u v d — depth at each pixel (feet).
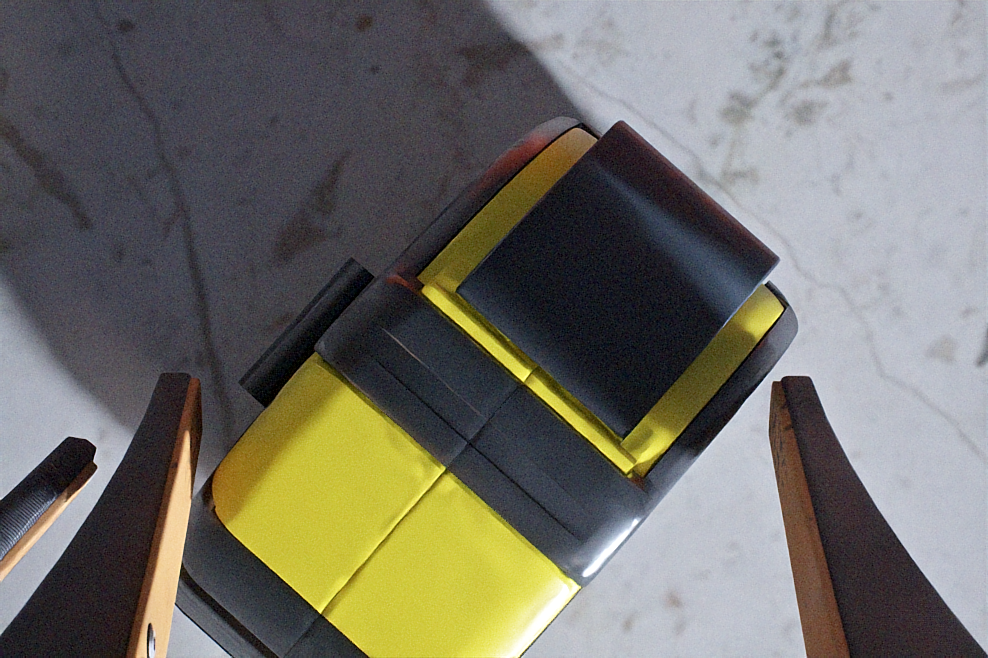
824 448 0.981
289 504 0.979
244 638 1.026
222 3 1.254
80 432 1.213
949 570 1.235
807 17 1.277
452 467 0.963
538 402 0.968
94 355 1.220
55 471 0.982
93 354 1.220
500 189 1.012
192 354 1.224
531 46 1.263
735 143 1.263
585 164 1.004
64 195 1.232
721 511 1.231
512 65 1.261
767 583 1.227
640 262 0.992
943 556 1.236
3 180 1.231
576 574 0.964
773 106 1.268
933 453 1.244
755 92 1.268
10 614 1.196
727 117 1.265
